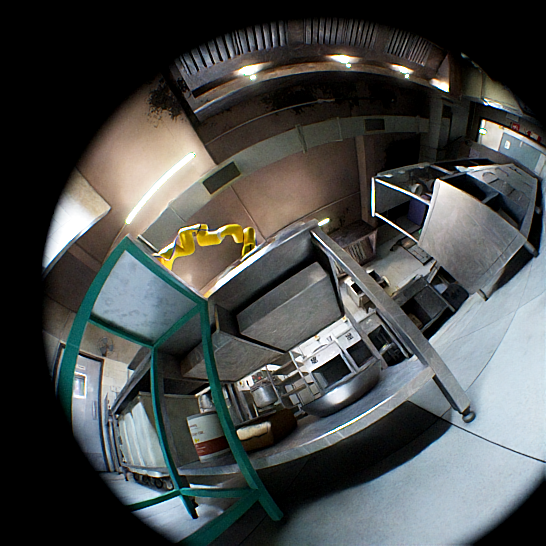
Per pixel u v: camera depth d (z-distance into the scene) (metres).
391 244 3.489
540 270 0.254
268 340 0.794
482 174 0.682
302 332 0.945
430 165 1.264
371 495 0.165
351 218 3.181
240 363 0.828
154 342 0.453
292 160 1.689
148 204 0.970
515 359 0.196
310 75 0.476
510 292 0.485
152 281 0.314
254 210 2.036
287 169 1.773
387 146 1.985
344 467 0.339
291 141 1.221
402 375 0.377
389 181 1.289
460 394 0.227
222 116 0.764
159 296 0.362
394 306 0.362
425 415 0.372
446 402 0.345
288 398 2.334
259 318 0.623
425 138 1.692
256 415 1.929
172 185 1.048
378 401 0.297
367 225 2.779
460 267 0.943
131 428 0.364
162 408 0.376
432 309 1.928
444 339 1.127
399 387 0.290
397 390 0.281
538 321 0.173
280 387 2.179
